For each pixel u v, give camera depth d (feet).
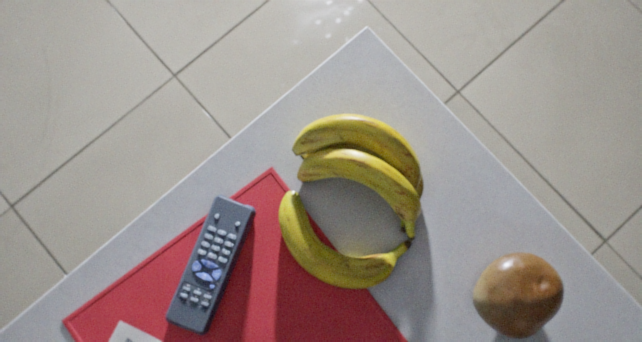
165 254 2.578
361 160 2.426
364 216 2.616
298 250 2.487
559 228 2.608
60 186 5.152
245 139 2.681
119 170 5.179
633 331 2.525
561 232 2.604
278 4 5.475
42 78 5.336
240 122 5.262
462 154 2.670
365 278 2.476
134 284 2.554
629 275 5.015
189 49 5.390
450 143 2.679
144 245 2.591
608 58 5.381
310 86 2.729
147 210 2.620
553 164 5.195
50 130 5.245
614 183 5.164
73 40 5.405
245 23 5.439
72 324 2.522
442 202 2.628
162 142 5.226
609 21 5.449
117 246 2.589
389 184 2.415
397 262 2.578
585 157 5.208
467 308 2.542
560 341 2.517
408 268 2.574
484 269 2.573
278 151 2.671
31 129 5.246
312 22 5.442
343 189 2.639
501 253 2.587
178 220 2.611
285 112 2.705
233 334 2.515
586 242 5.067
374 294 2.553
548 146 5.226
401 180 2.422
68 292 2.552
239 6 5.470
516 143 5.231
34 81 5.330
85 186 5.152
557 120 5.271
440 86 5.328
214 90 5.318
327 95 2.721
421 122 2.697
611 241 5.070
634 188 5.156
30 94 5.307
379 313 2.533
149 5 5.471
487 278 2.384
